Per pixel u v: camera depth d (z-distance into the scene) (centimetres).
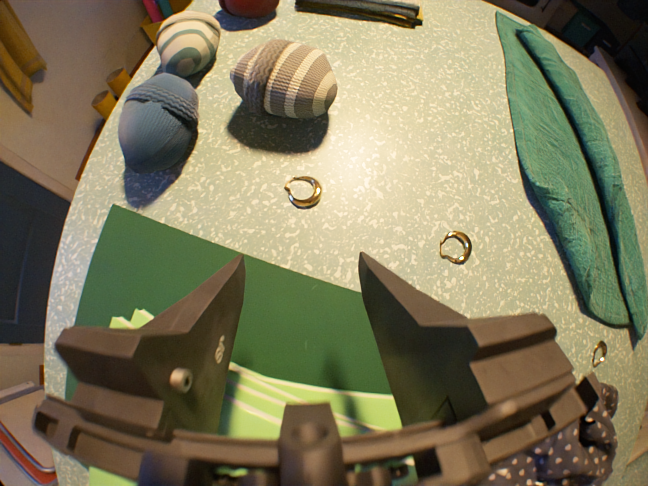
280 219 20.3
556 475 10.6
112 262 18.6
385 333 9.9
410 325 8.0
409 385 8.2
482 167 22.2
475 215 21.0
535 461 12.7
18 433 37.7
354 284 19.4
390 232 20.4
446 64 25.2
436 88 24.1
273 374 17.5
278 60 16.9
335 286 19.1
